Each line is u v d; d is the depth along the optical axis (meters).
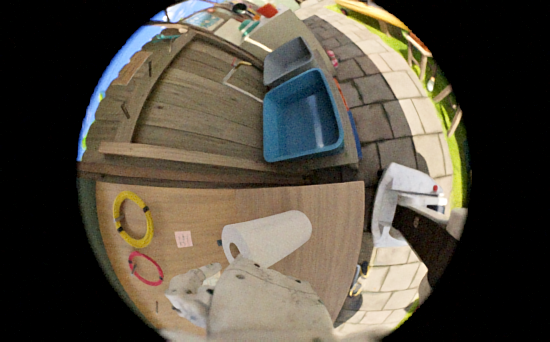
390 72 0.568
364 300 0.564
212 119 0.605
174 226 0.376
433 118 0.317
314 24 1.129
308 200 0.368
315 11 1.004
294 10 1.450
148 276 0.185
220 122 0.645
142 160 0.314
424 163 0.471
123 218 0.188
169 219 0.365
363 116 0.901
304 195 0.379
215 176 0.542
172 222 0.373
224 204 0.586
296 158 0.653
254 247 0.194
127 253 0.149
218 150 0.630
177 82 0.412
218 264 0.101
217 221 0.541
